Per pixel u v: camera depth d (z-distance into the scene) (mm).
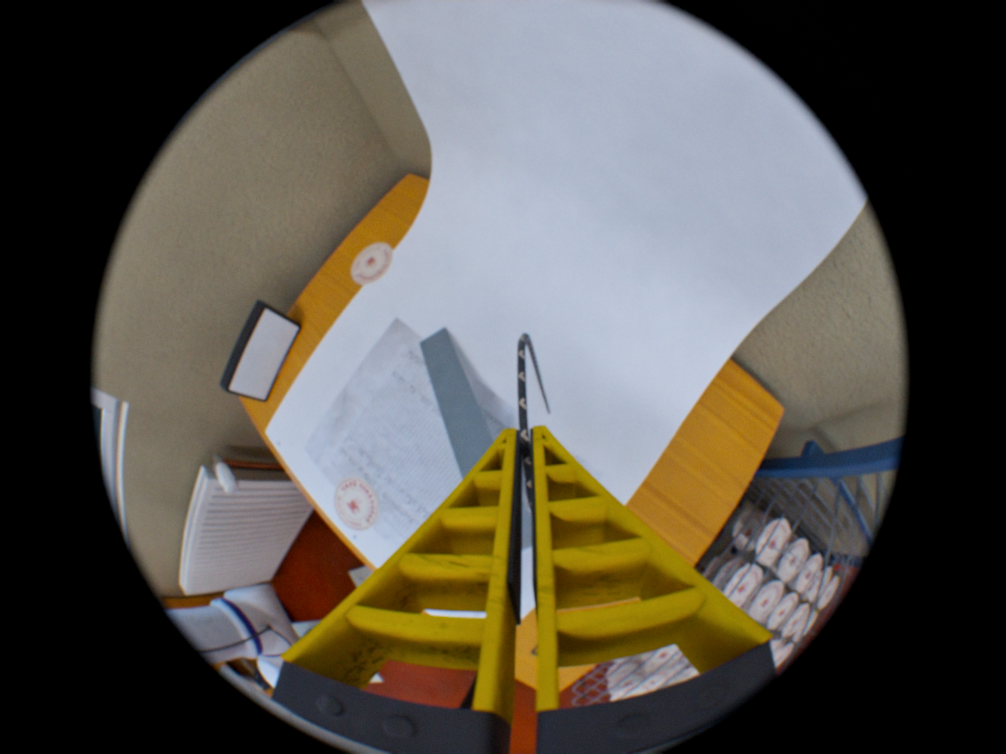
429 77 329
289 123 398
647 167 292
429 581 60
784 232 217
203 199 348
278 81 293
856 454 237
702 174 246
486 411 523
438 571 59
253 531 873
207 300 486
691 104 179
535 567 56
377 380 566
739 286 337
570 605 62
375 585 53
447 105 381
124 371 317
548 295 533
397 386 557
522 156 413
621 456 475
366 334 590
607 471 474
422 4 171
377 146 611
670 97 187
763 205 215
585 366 513
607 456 479
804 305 278
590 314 511
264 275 590
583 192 405
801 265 226
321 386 584
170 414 496
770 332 372
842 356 260
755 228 247
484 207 541
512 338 542
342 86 418
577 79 232
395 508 512
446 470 513
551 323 533
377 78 394
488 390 530
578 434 493
